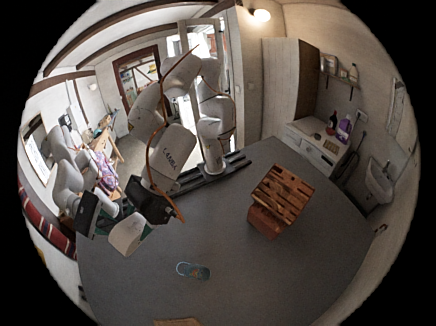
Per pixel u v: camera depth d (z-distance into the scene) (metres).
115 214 0.611
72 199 0.186
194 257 0.489
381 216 0.424
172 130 0.259
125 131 3.238
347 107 0.846
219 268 0.446
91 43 0.568
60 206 0.153
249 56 1.069
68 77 0.693
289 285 0.330
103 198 0.541
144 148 2.620
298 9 0.494
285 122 1.323
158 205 0.229
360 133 0.796
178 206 0.692
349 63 0.529
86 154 0.439
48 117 0.445
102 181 1.094
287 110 1.222
